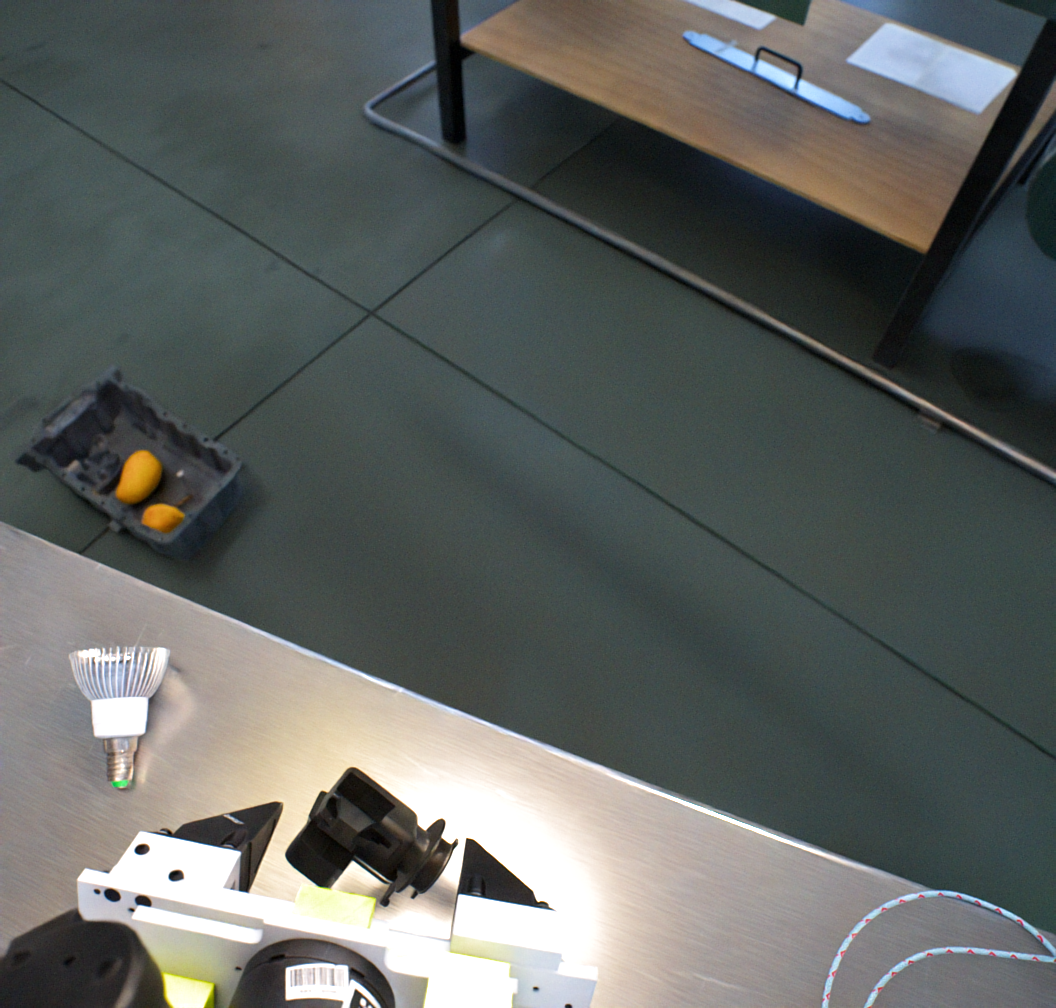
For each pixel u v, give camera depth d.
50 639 0.570
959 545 1.498
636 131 2.193
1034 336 1.774
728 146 1.712
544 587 1.470
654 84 1.842
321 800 0.376
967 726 1.317
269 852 0.493
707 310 1.827
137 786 0.515
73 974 0.175
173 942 0.279
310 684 0.550
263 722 0.536
